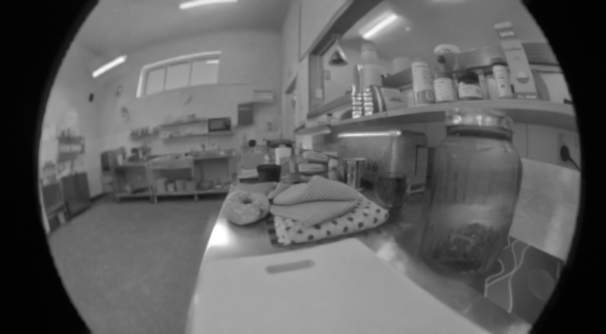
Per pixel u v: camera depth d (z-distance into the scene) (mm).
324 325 103
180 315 653
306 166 604
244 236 285
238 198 369
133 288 649
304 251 219
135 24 1237
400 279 148
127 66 2186
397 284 141
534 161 154
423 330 76
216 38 3061
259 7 2429
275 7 2512
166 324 518
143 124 2812
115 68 1965
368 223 292
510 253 118
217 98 3406
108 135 2338
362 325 99
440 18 1859
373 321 101
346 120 822
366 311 114
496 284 87
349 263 189
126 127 2598
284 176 792
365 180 630
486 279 106
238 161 3793
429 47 3196
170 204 2747
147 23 1483
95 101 1683
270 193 515
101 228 1168
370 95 692
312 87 1832
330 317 112
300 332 96
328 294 141
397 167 473
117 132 2482
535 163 151
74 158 1119
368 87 696
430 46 3131
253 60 3501
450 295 114
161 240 1507
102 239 970
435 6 1567
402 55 4099
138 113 2696
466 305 89
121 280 636
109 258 774
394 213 372
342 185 321
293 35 2458
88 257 517
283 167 779
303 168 611
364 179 621
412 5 1821
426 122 580
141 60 2366
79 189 1154
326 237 277
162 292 785
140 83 2586
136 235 1423
